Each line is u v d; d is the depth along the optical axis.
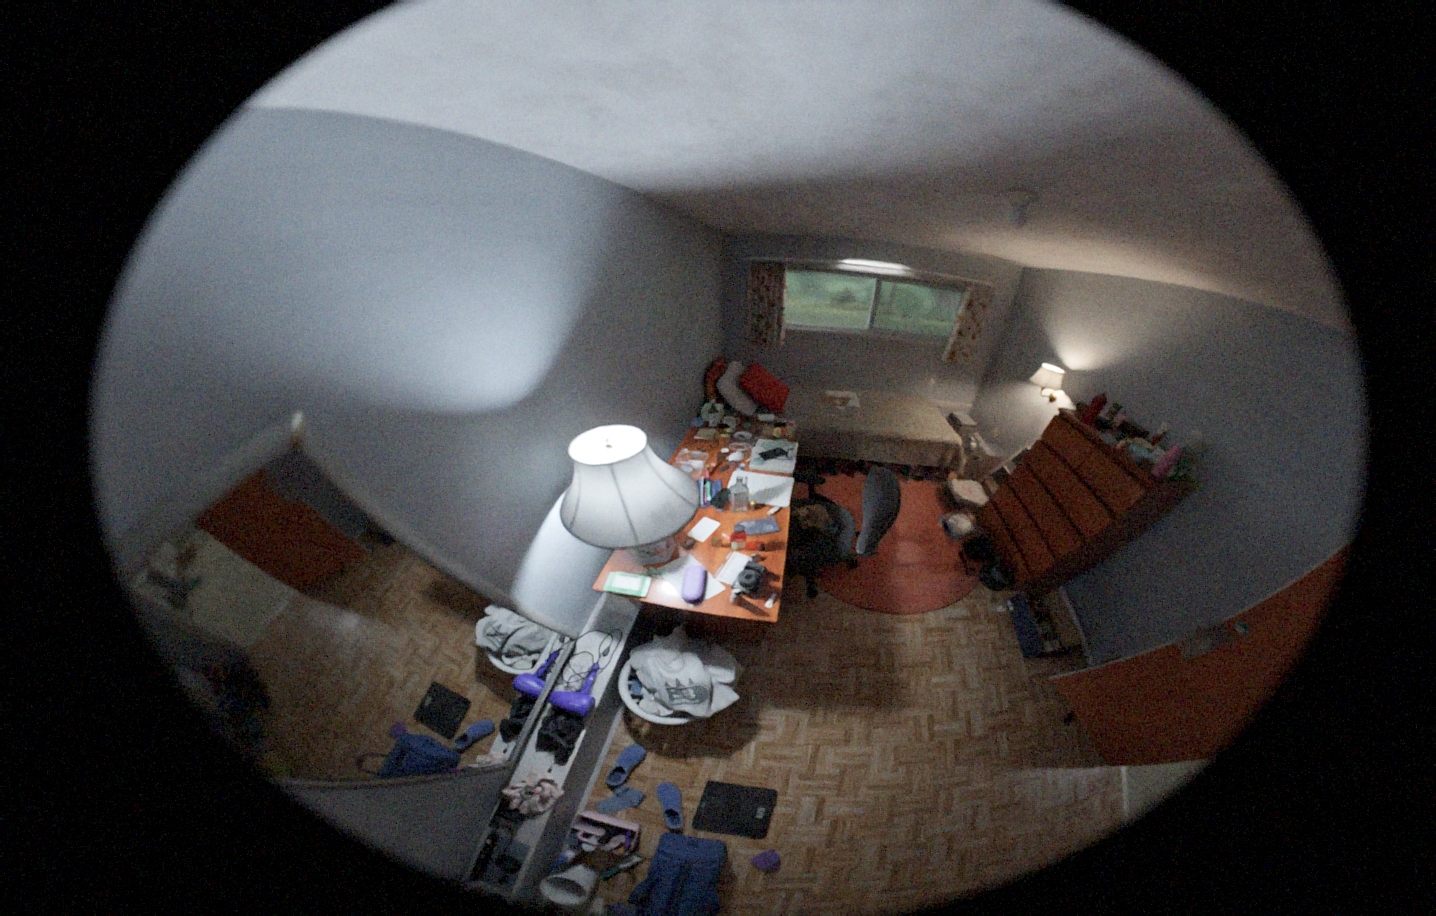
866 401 2.789
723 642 1.294
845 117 0.341
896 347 2.755
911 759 0.618
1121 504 0.804
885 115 0.306
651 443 1.599
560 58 0.133
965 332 2.374
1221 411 0.500
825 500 1.771
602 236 0.836
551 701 0.657
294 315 0.187
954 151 0.391
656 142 0.490
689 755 0.733
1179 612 0.460
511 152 0.384
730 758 0.723
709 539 1.153
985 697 0.821
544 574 0.816
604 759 0.673
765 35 0.121
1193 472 0.636
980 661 1.016
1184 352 0.676
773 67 0.197
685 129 0.428
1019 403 2.165
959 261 2.050
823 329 2.825
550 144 0.413
